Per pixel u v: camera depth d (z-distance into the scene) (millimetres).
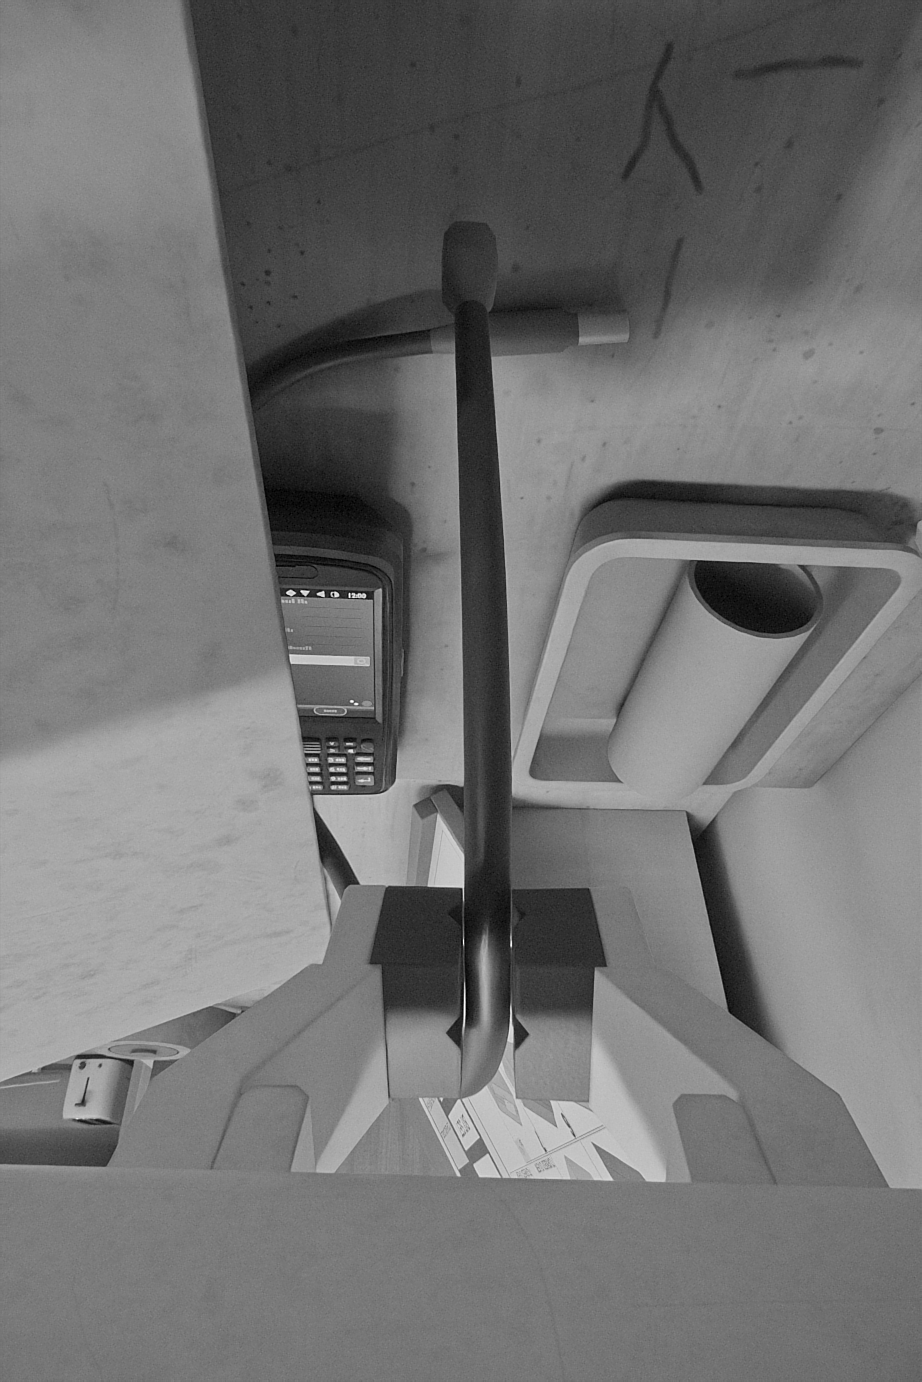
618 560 256
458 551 256
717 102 155
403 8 142
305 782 144
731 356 200
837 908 381
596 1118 414
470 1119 782
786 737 297
